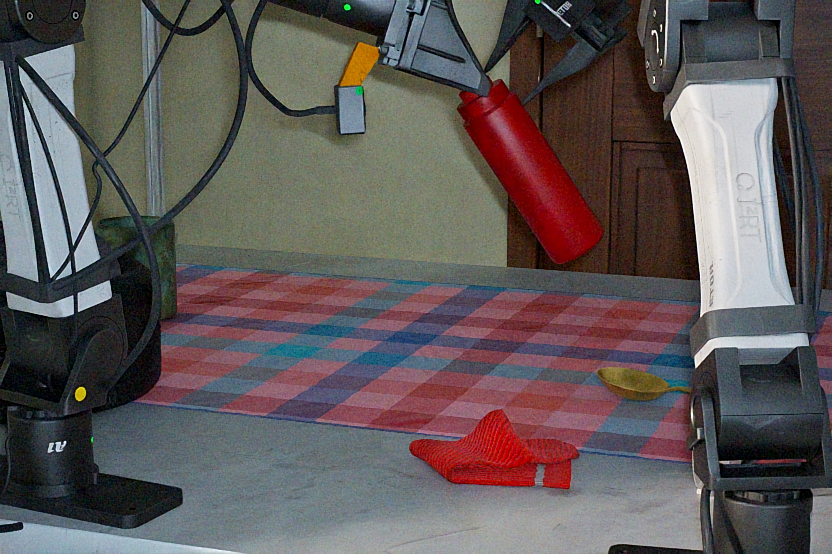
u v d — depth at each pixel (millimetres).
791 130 1042
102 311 1172
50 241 1136
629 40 2125
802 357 1001
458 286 1965
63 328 1144
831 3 2023
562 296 1908
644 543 1103
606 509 1171
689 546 1098
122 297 1413
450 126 2242
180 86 2385
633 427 1374
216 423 1386
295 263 2115
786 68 1056
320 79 2301
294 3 1342
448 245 2277
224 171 2386
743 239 1028
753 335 1005
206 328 1738
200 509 1169
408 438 1344
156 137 2215
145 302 1438
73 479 1173
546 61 2172
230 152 2376
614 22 1338
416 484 1226
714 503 1011
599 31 1321
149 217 1800
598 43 1325
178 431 1362
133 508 1143
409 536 1115
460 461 1232
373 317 1794
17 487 1168
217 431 1362
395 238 2305
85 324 1160
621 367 1577
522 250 2232
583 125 2170
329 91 2299
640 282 1997
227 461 1281
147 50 2197
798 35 2045
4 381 1191
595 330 1734
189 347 1653
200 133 2388
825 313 1820
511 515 1158
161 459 1286
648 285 1978
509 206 2226
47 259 1137
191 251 2200
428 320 1780
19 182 1124
